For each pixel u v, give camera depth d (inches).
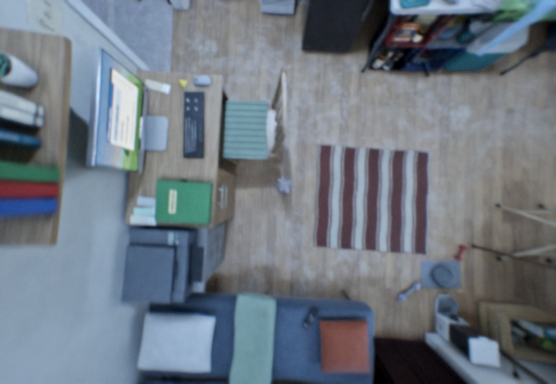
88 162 38.06
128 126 45.92
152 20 86.04
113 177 51.48
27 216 29.78
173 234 52.14
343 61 85.60
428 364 68.25
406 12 57.28
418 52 75.09
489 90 85.16
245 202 83.30
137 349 65.34
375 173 83.55
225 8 86.37
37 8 36.11
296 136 84.36
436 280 82.10
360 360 60.13
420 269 82.37
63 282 41.55
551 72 85.41
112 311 54.05
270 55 85.65
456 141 84.37
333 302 68.39
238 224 82.96
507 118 84.73
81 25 43.06
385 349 72.81
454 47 72.68
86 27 44.03
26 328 36.81
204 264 58.26
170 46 85.65
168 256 51.11
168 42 85.71
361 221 82.80
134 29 85.89
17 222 29.74
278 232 82.86
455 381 63.40
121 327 57.70
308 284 82.08
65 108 30.80
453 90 85.17
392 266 82.40
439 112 84.82
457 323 76.02
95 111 38.43
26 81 29.39
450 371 66.26
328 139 84.33
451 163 84.02
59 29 39.04
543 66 85.50
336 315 64.93
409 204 83.09
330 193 83.21
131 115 46.69
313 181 83.67
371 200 83.13
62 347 42.85
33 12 35.59
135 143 48.33
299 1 86.53
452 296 82.00
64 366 43.76
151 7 86.24
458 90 85.17
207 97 55.30
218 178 57.91
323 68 85.47
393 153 83.64
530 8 56.91
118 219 53.78
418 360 69.02
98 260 48.69
